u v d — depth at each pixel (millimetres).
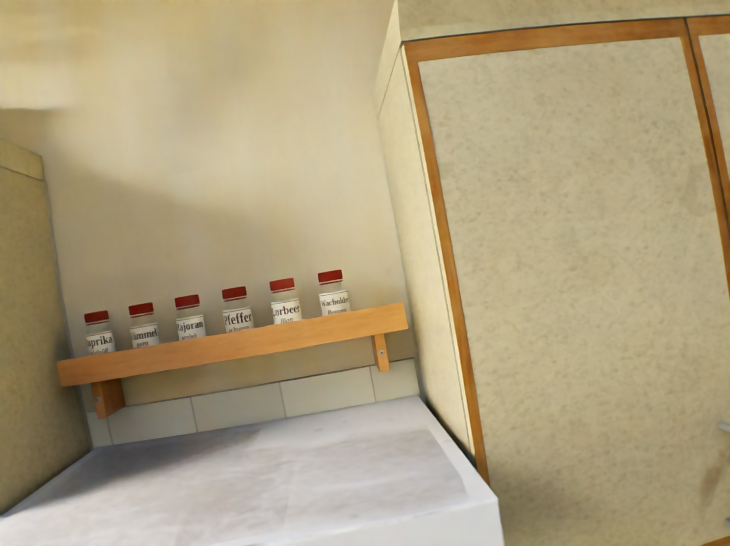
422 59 600
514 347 606
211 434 868
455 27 601
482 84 605
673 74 621
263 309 918
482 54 606
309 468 632
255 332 804
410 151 670
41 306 812
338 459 648
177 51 910
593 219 613
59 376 829
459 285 602
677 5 617
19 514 588
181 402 900
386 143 859
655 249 618
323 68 926
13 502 636
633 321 615
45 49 895
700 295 621
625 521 614
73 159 898
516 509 605
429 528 460
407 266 868
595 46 615
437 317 685
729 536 623
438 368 741
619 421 614
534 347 607
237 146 916
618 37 616
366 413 849
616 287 614
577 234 611
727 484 623
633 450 615
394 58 658
